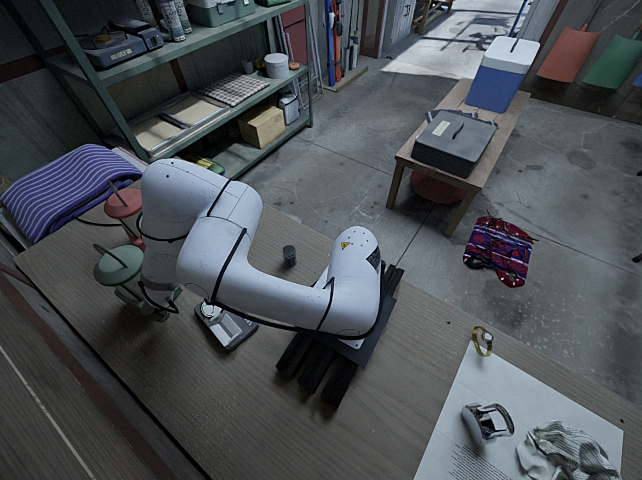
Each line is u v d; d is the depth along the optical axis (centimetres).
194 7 151.6
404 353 63.6
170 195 36.2
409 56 355.1
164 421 56.4
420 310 69.7
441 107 192.2
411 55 356.9
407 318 68.5
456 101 196.7
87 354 62.3
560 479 50.1
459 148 145.6
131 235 76.8
